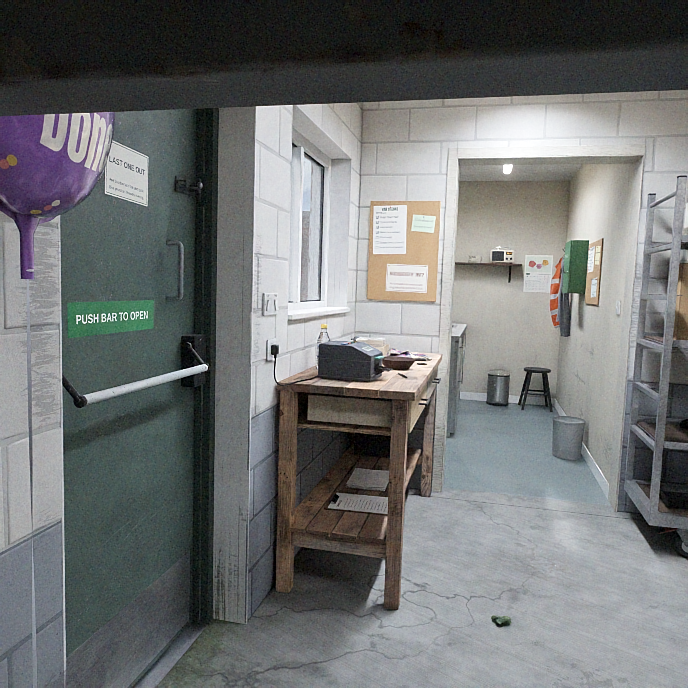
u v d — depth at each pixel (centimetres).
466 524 332.8
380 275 379.8
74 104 8.2
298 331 271.7
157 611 201.9
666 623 238.9
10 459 108.8
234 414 222.0
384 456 355.3
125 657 184.5
